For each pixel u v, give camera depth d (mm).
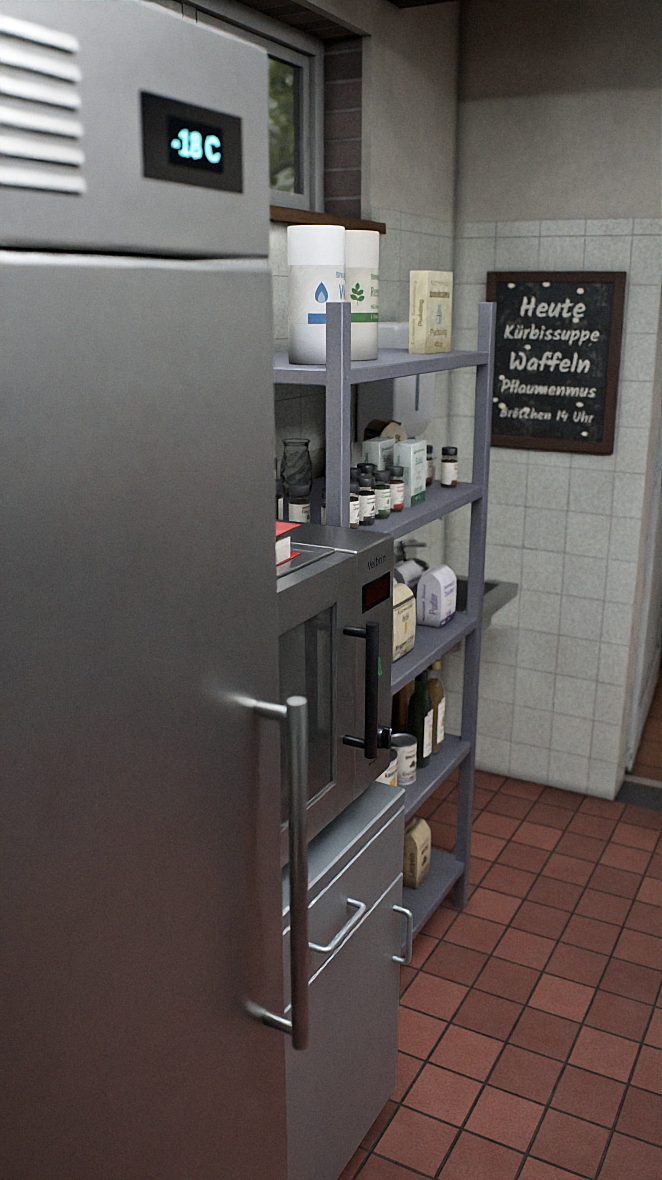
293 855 1073
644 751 3858
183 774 949
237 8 2261
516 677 3538
